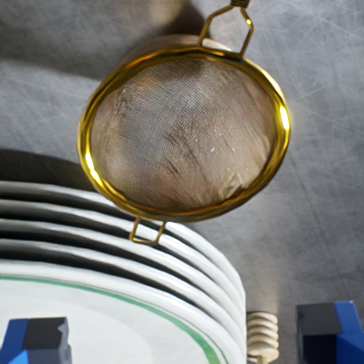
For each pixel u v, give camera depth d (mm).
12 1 427
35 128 499
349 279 618
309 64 456
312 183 534
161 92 474
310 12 428
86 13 432
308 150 510
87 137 410
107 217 509
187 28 438
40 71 464
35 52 453
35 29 441
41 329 259
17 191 507
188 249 533
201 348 561
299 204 551
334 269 608
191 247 551
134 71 393
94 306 535
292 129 496
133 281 499
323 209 554
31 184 507
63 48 450
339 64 455
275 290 632
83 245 511
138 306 520
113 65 459
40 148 513
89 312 545
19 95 478
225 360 566
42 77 467
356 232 573
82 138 409
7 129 500
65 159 520
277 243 585
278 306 649
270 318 656
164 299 507
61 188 509
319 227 570
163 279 512
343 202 548
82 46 449
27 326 261
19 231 496
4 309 544
